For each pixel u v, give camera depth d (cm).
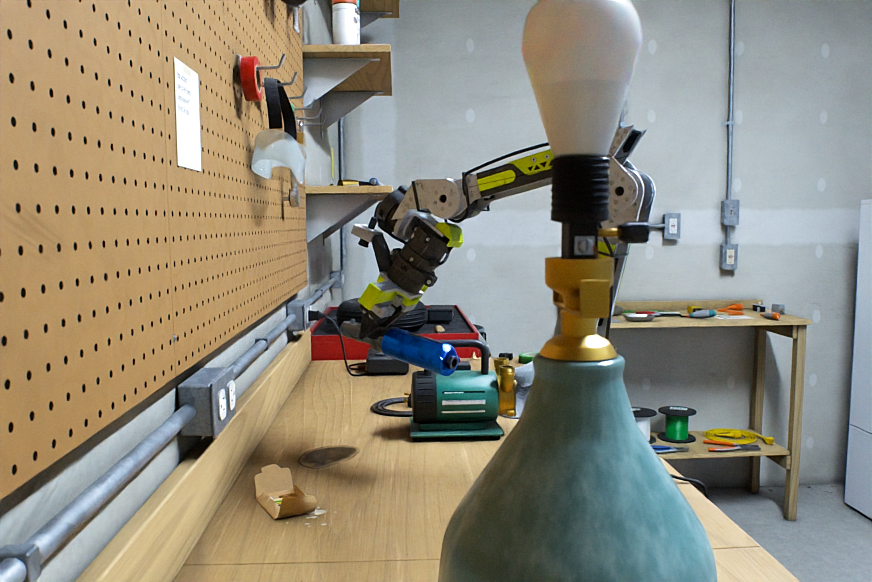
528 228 327.5
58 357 47.9
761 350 329.7
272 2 134.1
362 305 105.2
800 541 283.9
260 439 118.9
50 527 48.0
